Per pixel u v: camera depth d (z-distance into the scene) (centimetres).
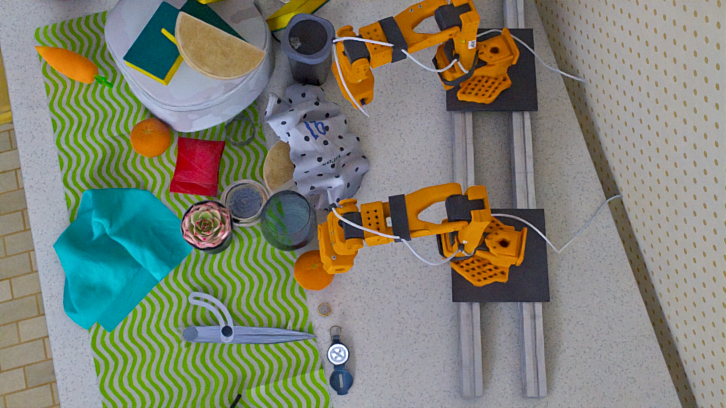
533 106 141.7
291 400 131.7
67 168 142.1
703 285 121.2
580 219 140.1
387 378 132.8
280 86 146.5
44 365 207.4
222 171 142.1
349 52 117.0
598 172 150.3
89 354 133.7
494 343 134.4
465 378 129.9
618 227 147.6
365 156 142.2
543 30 149.6
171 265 136.1
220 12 136.4
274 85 146.5
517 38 140.5
